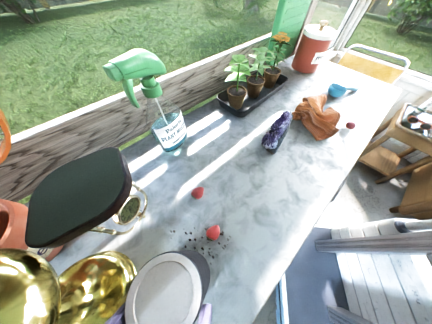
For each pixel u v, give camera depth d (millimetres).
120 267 228
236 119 444
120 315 142
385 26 3999
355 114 474
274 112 467
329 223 1153
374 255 633
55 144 282
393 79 1176
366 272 660
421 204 978
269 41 529
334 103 501
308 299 744
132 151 371
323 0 5143
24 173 276
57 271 241
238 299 230
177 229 280
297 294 752
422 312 468
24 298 107
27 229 136
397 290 539
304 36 528
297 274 796
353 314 646
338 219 1172
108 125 327
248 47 475
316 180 344
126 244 264
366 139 417
